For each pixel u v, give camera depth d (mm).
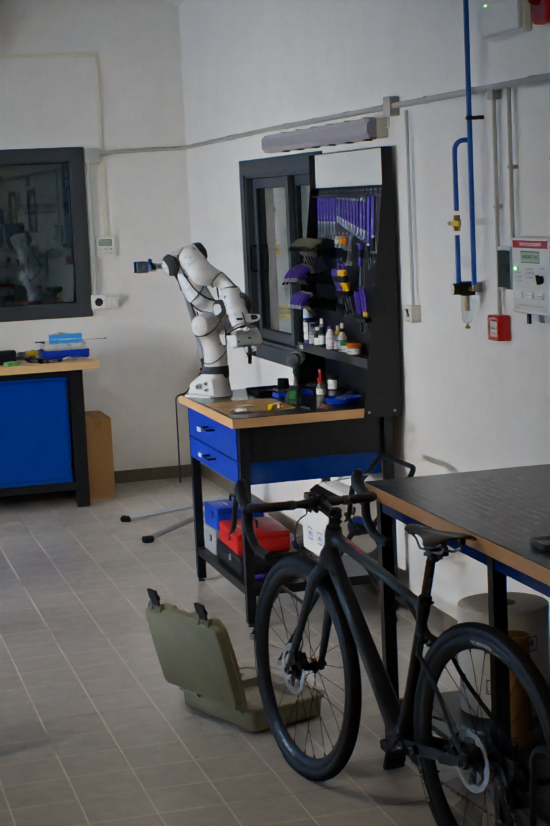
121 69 10414
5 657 6683
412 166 6704
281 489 9031
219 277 7418
